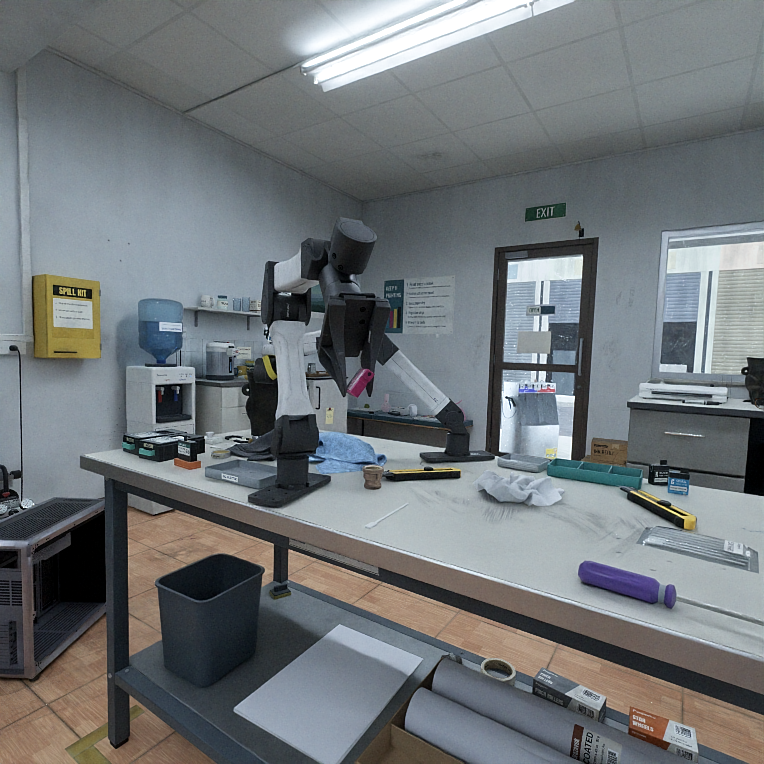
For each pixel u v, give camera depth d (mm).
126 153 3032
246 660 1298
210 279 3618
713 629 499
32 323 2661
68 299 2642
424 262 4786
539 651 1726
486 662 1284
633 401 2101
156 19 2386
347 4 2244
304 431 889
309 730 1060
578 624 544
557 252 4086
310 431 894
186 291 3454
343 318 600
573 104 3068
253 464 1084
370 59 2505
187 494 952
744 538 762
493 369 4449
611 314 3862
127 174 3046
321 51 2602
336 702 1147
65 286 2625
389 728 1020
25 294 2598
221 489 942
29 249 2600
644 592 544
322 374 4159
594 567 583
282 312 938
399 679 1235
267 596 1637
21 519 1639
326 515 811
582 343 3960
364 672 1258
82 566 1892
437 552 673
